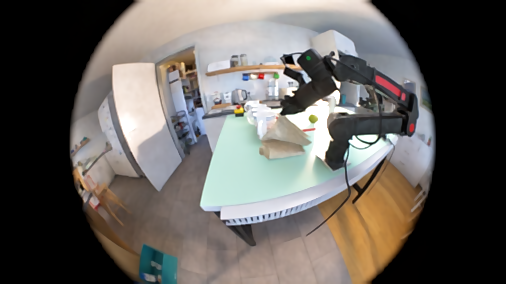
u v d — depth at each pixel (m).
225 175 0.272
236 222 0.185
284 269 0.393
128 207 0.689
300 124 0.540
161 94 1.331
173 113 2.024
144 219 0.662
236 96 1.427
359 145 0.296
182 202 1.064
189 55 1.812
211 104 1.582
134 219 0.574
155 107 1.206
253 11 0.693
